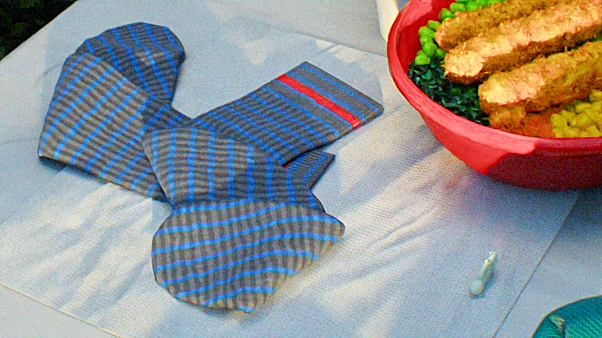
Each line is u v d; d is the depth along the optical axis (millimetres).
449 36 738
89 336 654
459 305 638
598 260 650
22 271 700
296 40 859
